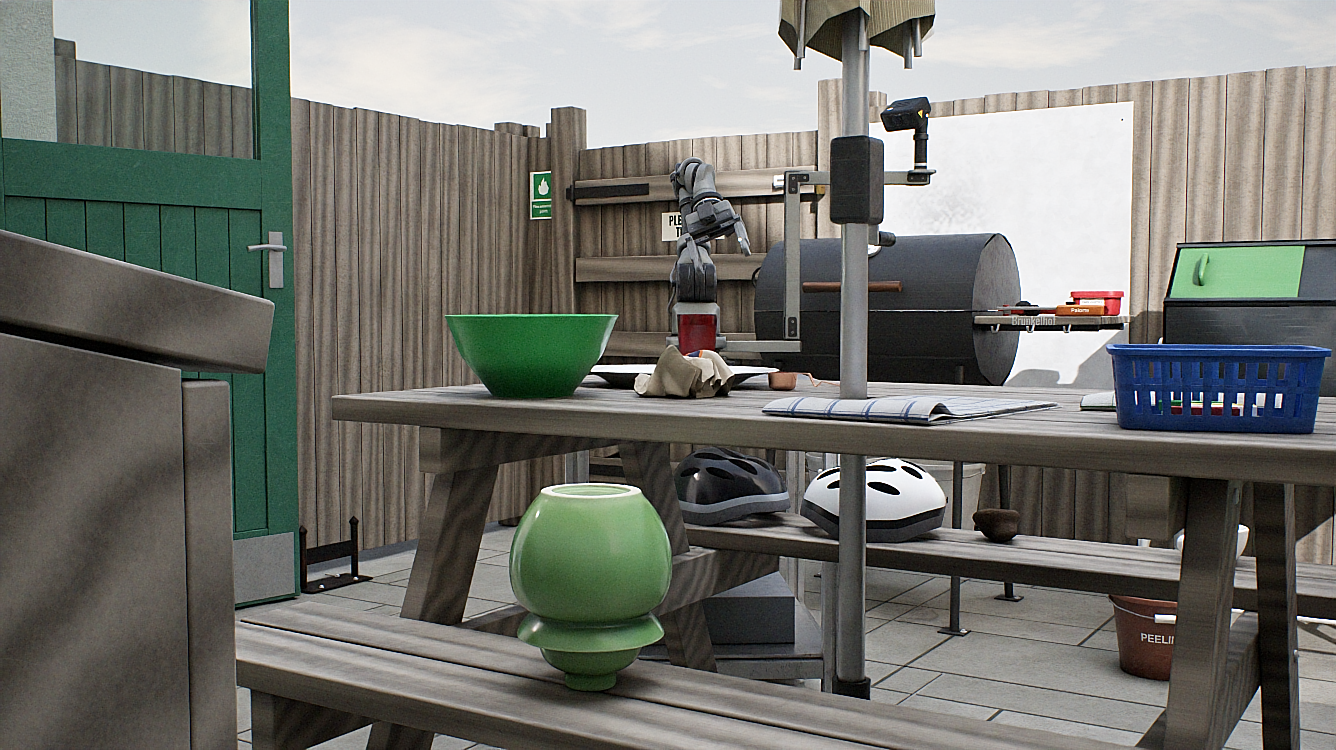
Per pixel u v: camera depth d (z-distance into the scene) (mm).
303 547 3879
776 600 2701
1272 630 1774
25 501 343
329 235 4152
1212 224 3678
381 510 4388
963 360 3403
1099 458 1281
